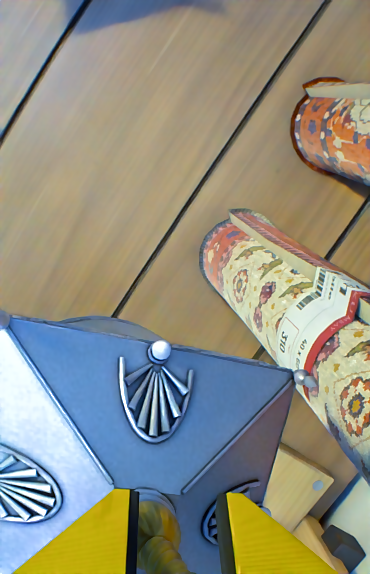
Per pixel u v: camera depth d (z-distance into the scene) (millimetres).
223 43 475
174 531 159
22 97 479
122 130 498
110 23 462
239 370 182
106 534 138
